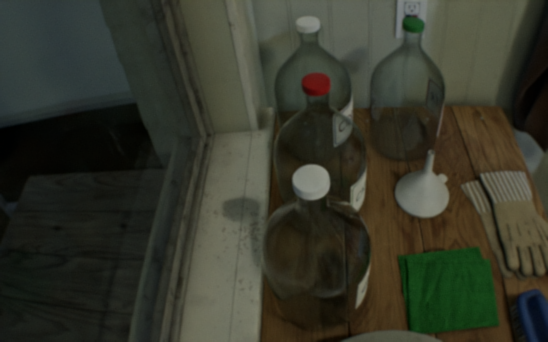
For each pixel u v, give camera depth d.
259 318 0.568
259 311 0.572
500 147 0.895
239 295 0.583
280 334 0.677
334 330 0.672
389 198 0.839
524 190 0.778
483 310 0.647
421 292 0.691
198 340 0.541
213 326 0.553
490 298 0.662
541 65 0.789
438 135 0.940
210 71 0.701
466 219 0.782
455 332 0.635
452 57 0.930
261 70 0.975
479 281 0.686
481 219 0.777
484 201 0.794
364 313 0.685
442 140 0.929
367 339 0.584
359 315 0.684
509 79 0.959
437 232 0.772
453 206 0.807
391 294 0.702
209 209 0.690
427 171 0.769
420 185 0.785
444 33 0.883
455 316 0.649
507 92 0.991
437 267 0.718
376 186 0.863
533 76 0.831
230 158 0.761
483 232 0.757
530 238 0.702
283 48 0.945
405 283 0.708
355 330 0.667
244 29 0.677
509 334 0.612
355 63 0.967
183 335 0.547
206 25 0.632
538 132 0.881
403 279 0.714
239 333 0.544
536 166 1.198
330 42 0.927
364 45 0.927
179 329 0.549
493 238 0.738
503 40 0.875
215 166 0.752
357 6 0.852
